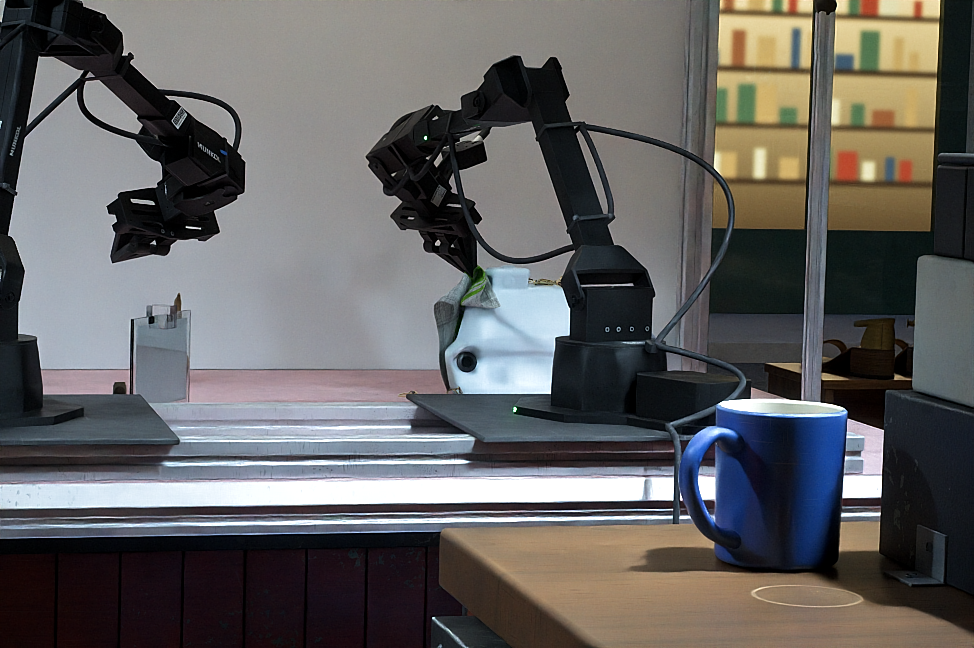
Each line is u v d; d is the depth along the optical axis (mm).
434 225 3095
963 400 1413
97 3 3378
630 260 2686
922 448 1444
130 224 2784
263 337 3477
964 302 1412
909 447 1462
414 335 3531
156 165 3417
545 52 3541
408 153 3026
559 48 3546
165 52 3406
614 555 1483
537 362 3174
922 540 1438
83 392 3139
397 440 2455
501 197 3544
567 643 1275
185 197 2781
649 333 2676
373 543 3742
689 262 3582
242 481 2410
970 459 1380
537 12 3533
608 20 3560
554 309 3170
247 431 2700
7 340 2474
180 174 2710
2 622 3632
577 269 2644
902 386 4067
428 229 3134
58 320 3403
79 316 3410
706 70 3569
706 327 3598
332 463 2441
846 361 4165
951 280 1429
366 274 3505
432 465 2466
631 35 3571
